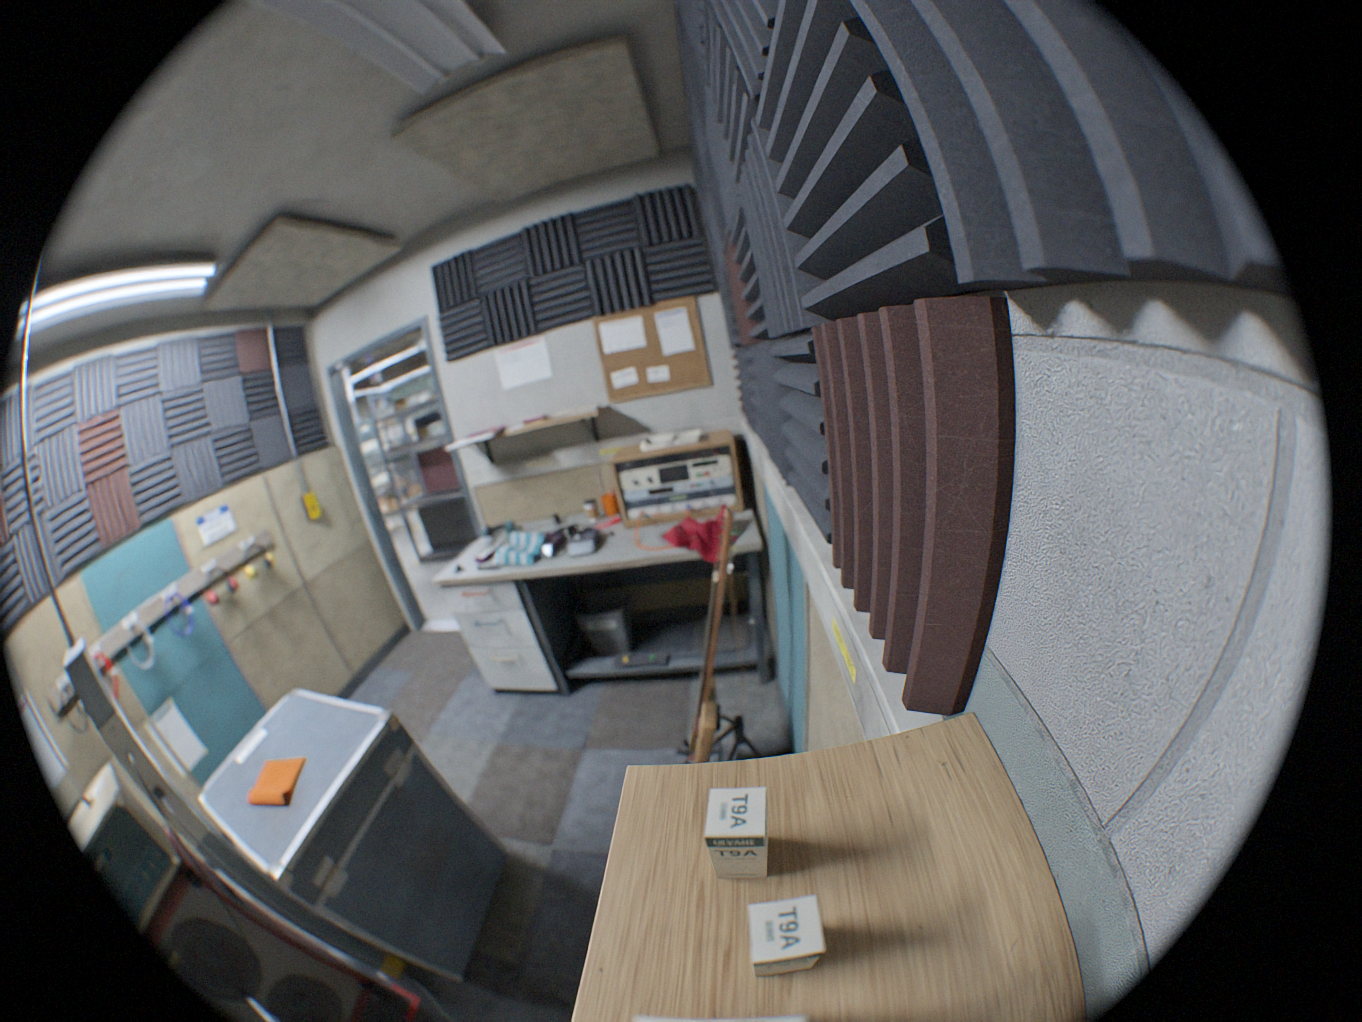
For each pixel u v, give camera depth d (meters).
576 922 0.841
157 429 0.914
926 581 0.234
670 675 1.984
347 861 0.508
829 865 0.166
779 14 0.146
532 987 0.594
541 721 1.796
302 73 0.317
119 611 0.608
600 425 2.120
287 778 0.572
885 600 0.341
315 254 1.284
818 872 0.163
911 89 0.094
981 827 0.146
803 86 0.204
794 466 0.697
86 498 0.459
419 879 0.678
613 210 1.675
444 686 2.125
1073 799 0.100
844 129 0.172
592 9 0.535
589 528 1.808
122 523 0.690
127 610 0.661
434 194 1.423
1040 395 0.145
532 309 1.903
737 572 2.228
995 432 0.177
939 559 0.221
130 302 0.465
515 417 2.149
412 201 1.399
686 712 1.724
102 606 0.503
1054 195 0.064
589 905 0.904
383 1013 0.333
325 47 0.278
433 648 2.537
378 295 1.946
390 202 1.315
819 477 0.572
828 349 0.366
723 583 0.989
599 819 1.247
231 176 0.495
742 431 1.973
